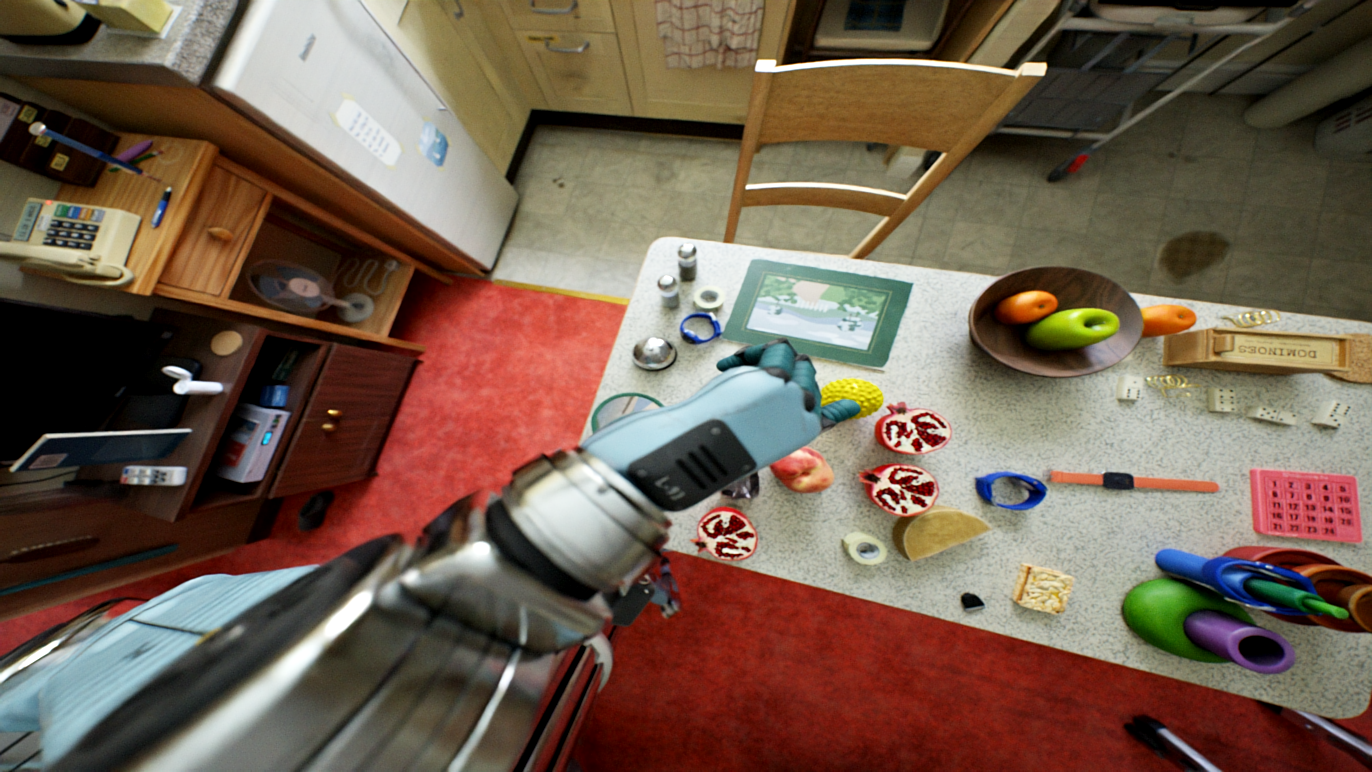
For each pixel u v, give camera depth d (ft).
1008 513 1.464
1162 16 2.443
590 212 4.563
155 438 2.600
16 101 2.140
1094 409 1.472
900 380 1.580
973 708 3.400
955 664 3.463
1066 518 1.436
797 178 4.273
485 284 4.630
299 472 3.480
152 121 2.340
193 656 0.197
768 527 1.573
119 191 2.324
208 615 0.359
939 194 4.039
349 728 0.170
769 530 1.571
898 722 3.462
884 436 1.398
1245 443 1.393
